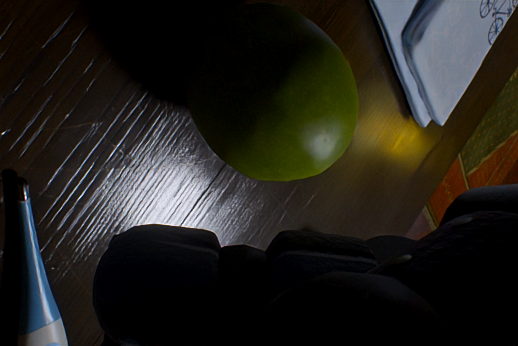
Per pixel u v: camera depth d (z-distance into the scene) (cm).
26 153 15.7
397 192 39.0
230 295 6.6
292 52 14.9
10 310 17.8
